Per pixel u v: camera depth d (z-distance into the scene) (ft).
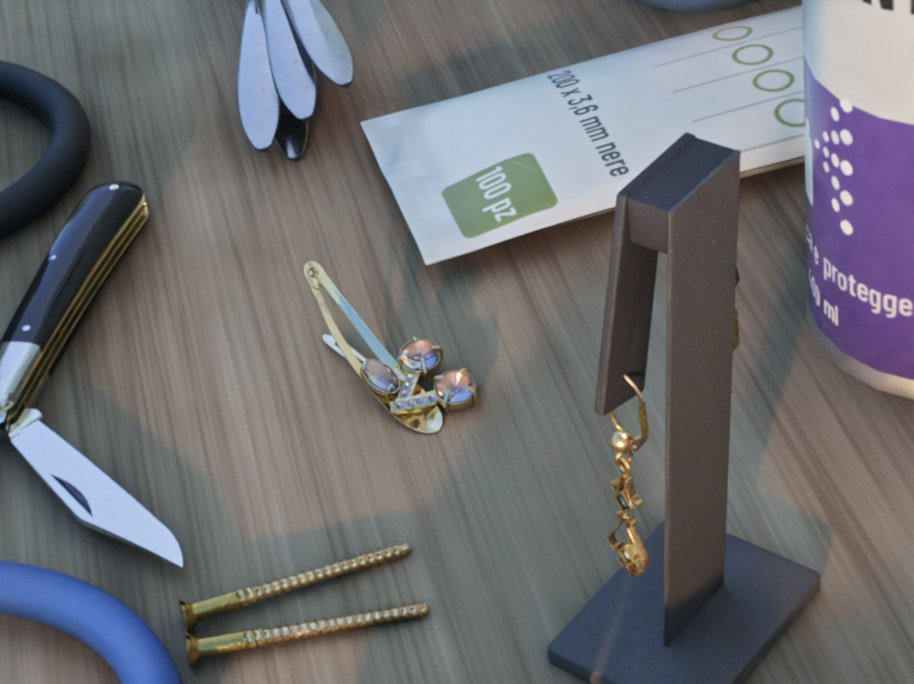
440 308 1.624
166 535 1.430
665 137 1.700
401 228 1.717
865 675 1.277
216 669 1.347
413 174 1.736
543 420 1.503
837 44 1.341
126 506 1.458
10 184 1.844
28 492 1.509
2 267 1.742
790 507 1.401
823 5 1.341
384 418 1.526
